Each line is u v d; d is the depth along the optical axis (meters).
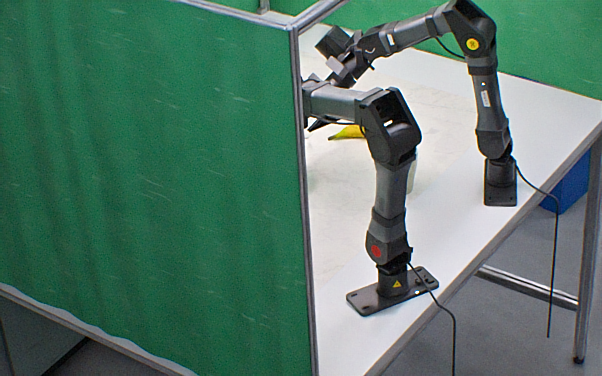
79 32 2.195
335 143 3.164
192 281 2.352
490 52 2.776
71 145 2.370
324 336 2.573
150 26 2.076
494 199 2.909
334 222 2.891
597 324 3.850
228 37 1.986
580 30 3.195
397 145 2.416
